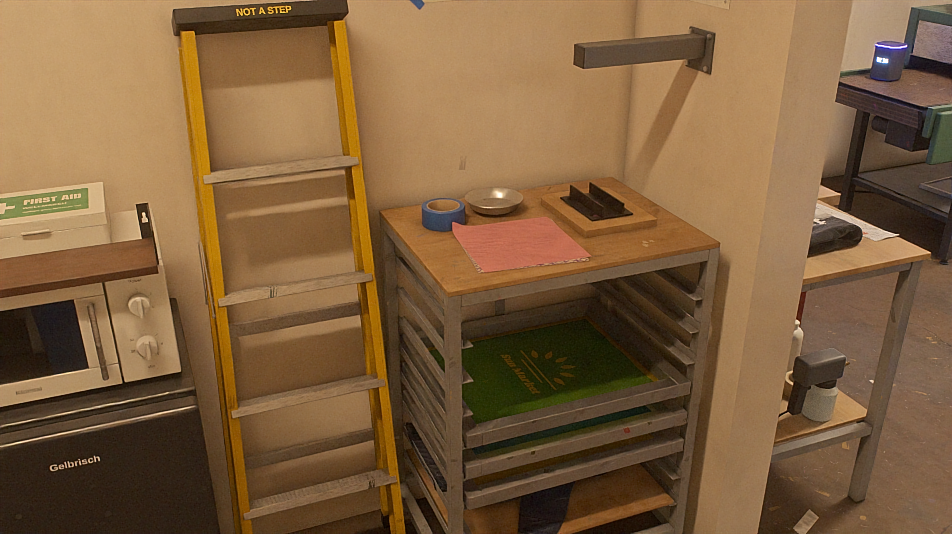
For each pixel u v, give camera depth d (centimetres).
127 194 203.9
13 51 183.4
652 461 266.1
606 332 252.0
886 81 431.1
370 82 214.7
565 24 227.9
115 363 174.3
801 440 253.6
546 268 194.5
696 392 224.5
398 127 222.2
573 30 229.4
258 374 235.9
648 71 233.4
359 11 206.8
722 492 234.3
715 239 218.0
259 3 197.7
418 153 227.1
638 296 257.7
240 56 200.8
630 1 232.2
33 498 167.3
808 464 289.4
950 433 304.5
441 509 235.9
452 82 222.7
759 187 199.3
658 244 206.1
